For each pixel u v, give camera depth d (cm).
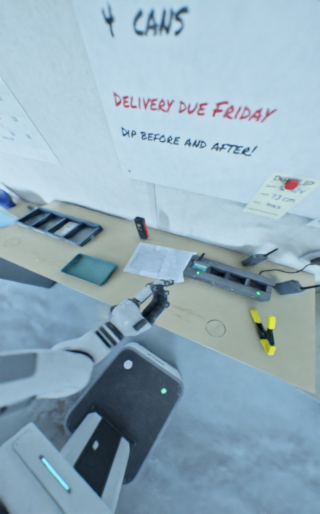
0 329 125.9
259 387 105.2
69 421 78.9
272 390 104.3
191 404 100.1
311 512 77.1
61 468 30.5
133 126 35.7
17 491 25.9
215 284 59.2
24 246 73.5
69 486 28.7
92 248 72.9
